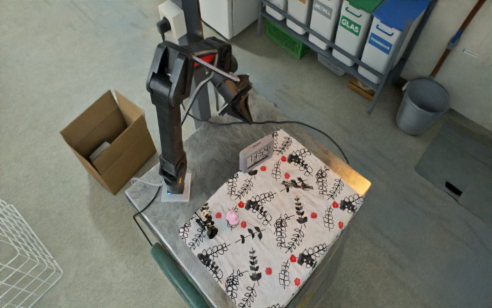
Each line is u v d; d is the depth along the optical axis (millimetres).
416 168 2109
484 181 2059
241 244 990
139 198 1072
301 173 1114
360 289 1735
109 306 1701
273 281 935
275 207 1051
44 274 1786
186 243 993
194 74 1151
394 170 2101
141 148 2028
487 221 1927
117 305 1703
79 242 1875
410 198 2001
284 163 1135
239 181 1100
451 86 2195
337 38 2206
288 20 2456
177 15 943
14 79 2530
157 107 836
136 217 1949
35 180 2081
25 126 2300
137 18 2903
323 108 2368
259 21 2661
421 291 1729
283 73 2551
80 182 2072
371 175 2084
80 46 2721
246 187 1088
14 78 2535
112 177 1920
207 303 1011
